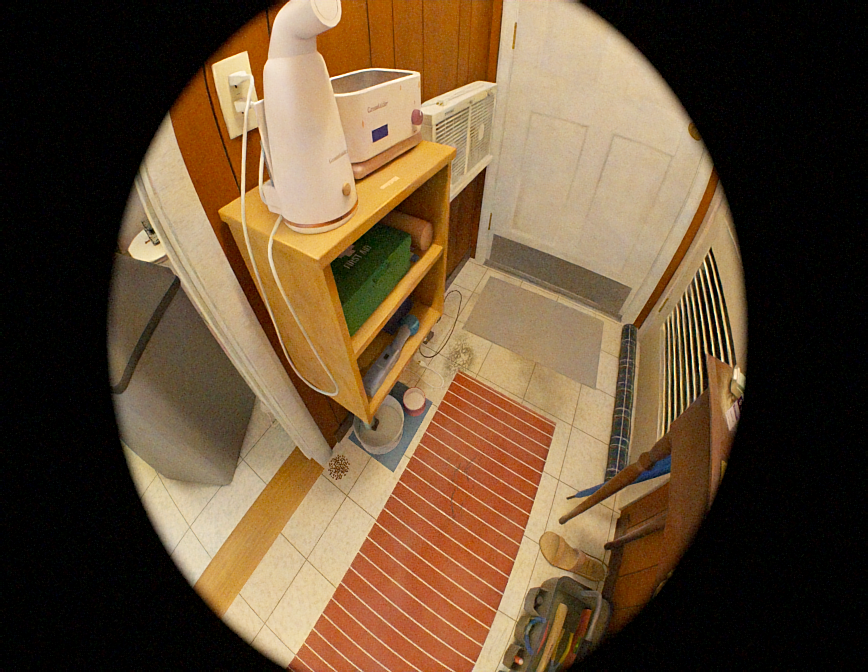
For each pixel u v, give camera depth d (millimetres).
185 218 409
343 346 502
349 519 973
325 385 710
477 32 992
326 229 396
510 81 1169
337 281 542
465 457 1101
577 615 775
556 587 718
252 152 480
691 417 413
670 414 903
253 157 485
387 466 1085
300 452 1108
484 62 1132
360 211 433
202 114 377
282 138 318
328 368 619
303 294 467
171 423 743
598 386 1291
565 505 993
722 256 809
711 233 933
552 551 895
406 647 748
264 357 659
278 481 1037
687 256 1101
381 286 598
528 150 1314
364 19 564
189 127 368
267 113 308
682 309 1055
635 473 589
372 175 512
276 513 969
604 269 1434
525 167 1369
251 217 432
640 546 745
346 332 487
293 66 277
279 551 900
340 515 980
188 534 896
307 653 718
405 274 684
